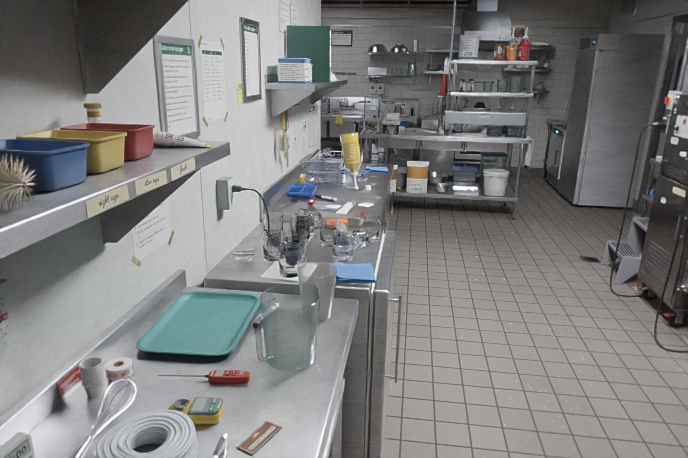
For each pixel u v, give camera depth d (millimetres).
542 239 5002
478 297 3692
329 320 1463
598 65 5712
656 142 5704
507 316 3414
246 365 1234
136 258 1401
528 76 7551
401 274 4079
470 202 6355
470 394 2583
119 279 1327
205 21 1764
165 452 873
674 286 3195
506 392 2605
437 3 7376
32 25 980
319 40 2769
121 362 1193
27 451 899
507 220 5617
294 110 3129
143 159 982
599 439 2284
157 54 1436
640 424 2387
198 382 1164
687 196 2901
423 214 5786
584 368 2831
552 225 5466
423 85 7786
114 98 1259
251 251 1905
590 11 7198
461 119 5372
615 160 5979
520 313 3461
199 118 1756
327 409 1081
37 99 1004
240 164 2206
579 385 2676
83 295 1182
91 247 1202
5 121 928
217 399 1057
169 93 1524
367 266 1833
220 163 1976
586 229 5351
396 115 5809
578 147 6092
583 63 6086
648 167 5792
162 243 1545
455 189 5628
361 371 1771
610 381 2716
